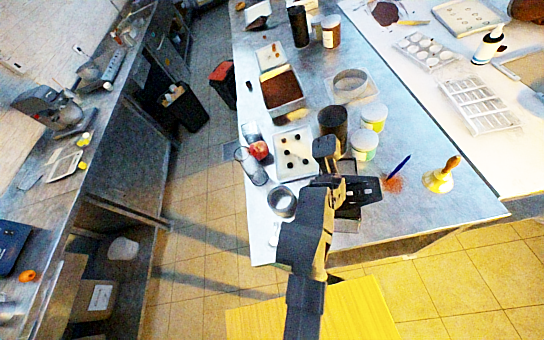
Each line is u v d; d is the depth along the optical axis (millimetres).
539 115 685
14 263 1143
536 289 1088
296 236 281
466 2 1046
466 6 1032
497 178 634
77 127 1684
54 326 1022
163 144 2319
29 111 1575
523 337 1023
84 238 1876
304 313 242
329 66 1137
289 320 244
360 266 1382
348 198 382
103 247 1917
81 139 1609
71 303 1110
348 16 1321
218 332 1451
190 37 4056
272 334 600
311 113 1007
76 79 2238
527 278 1117
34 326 954
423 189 684
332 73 1102
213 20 4389
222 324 1468
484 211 604
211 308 1544
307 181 831
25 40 1878
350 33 1226
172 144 2461
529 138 661
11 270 1111
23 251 1170
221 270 1663
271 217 803
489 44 778
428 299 1198
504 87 770
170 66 2885
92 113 1756
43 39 2030
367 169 778
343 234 692
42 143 1760
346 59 1122
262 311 637
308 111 1019
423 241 1021
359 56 1102
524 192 603
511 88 760
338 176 376
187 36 3869
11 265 1103
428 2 1144
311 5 1492
